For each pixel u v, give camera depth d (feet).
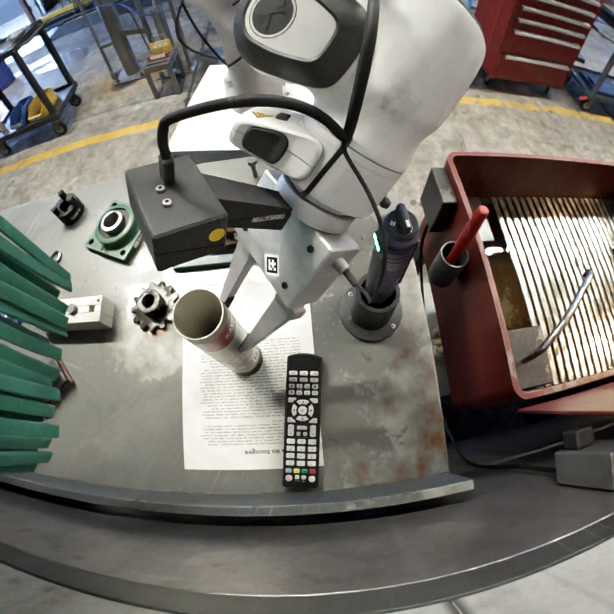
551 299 2.409
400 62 0.599
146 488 1.484
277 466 1.529
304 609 0.536
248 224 0.808
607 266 2.512
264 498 1.362
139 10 5.753
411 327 1.776
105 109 7.190
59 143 6.850
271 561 0.849
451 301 2.560
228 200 0.699
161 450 1.565
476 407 2.261
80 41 9.446
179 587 0.630
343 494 1.342
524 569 0.521
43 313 0.864
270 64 0.686
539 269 2.516
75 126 7.051
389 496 1.207
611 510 0.638
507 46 5.661
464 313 2.328
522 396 1.658
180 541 1.008
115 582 0.584
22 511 0.993
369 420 1.604
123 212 2.031
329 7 0.559
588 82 6.461
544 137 6.296
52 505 1.214
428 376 1.673
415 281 1.874
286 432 1.538
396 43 0.585
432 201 2.431
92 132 6.858
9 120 6.665
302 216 0.869
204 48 7.982
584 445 1.008
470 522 0.966
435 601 0.500
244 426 1.608
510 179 2.581
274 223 0.871
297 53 0.631
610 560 0.407
